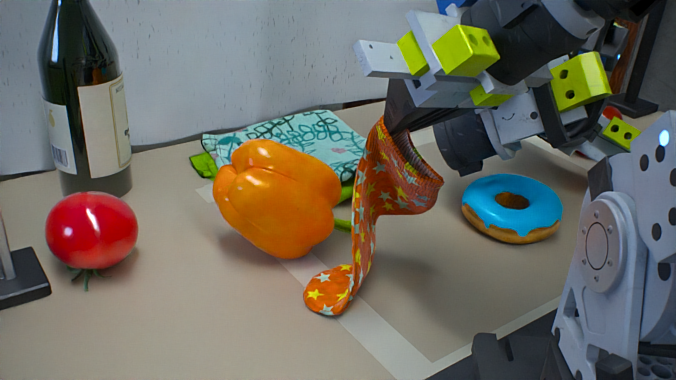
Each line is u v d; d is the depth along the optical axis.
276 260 0.543
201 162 0.681
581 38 0.362
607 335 0.268
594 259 0.276
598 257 0.272
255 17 0.727
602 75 0.503
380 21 0.847
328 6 0.803
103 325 0.460
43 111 0.633
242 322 0.472
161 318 0.470
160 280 0.510
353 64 0.860
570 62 0.512
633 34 1.529
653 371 0.300
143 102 0.702
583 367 0.289
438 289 0.522
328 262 0.545
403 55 0.367
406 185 0.476
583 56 0.506
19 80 0.609
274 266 0.536
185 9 0.684
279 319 0.477
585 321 0.289
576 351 0.297
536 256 0.573
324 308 0.483
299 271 0.531
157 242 0.556
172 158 0.700
